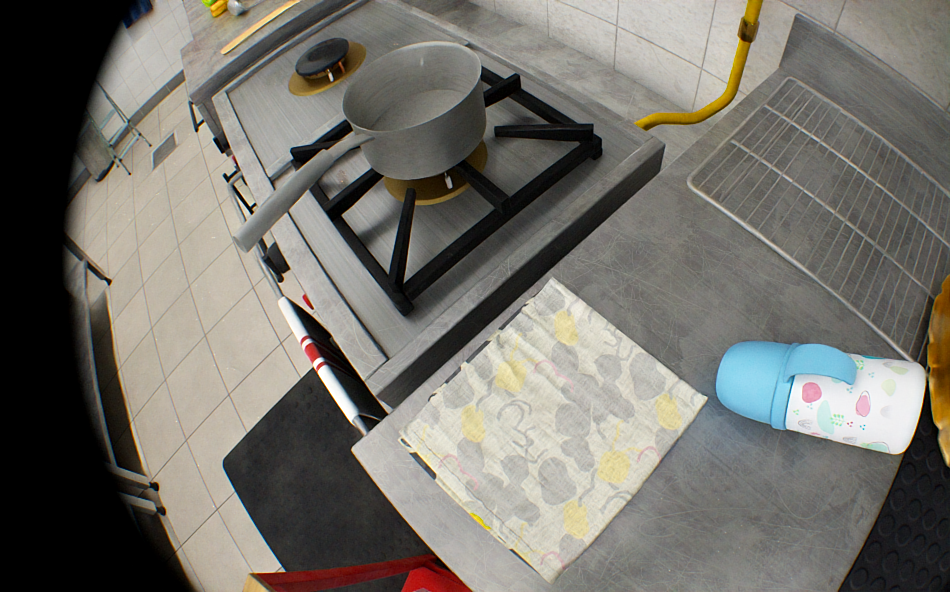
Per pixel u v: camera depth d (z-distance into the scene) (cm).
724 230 45.4
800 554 28.8
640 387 36.8
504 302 48.9
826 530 29.7
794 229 43.4
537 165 55.4
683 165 49.9
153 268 147.4
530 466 33.5
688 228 45.5
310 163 35.8
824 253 44.0
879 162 51.5
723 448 34.3
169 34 198.5
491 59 67.6
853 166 49.0
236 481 105.2
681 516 31.6
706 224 45.8
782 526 30.4
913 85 46.6
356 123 47.6
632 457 33.5
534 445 34.4
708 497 32.3
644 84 89.2
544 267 51.1
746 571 28.6
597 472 33.2
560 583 28.9
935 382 33.5
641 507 32.1
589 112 59.8
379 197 53.3
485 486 32.8
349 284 47.0
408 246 45.5
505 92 57.1
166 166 183.2
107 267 147.5
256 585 31.9
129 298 138.6
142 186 176.7
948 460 29.8
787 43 57.0
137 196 172.8
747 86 71.0
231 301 139.9
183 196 169.5
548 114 56.2
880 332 37.3
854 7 46.4
